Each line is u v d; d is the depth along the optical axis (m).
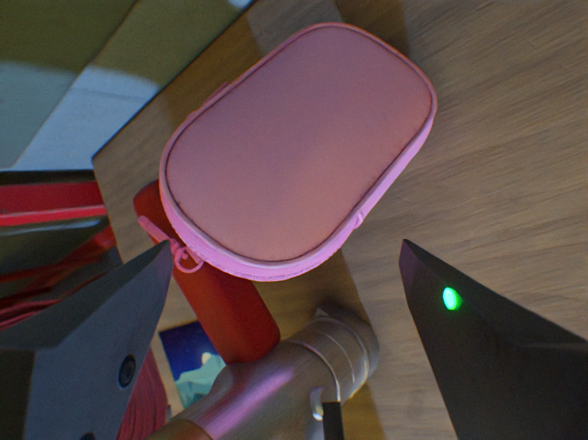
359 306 0.295
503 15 0.215
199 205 0.175
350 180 0.191
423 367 0.271
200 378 0.419
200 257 0.194
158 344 0.459
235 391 0.198
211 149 0.186
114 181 0.465
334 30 0.233
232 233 0.172
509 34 0.214
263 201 0.178
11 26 0.226
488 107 0.226
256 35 0.315
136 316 0.102
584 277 0.210
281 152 0.189
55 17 0.233
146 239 0.443
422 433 0.278
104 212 0.547
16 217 0.437
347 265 0.296
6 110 0.302
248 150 0.187
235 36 0.328
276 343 0.231
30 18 0.226
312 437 0.199
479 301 0.088
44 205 0.459
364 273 0.288
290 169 0.186
